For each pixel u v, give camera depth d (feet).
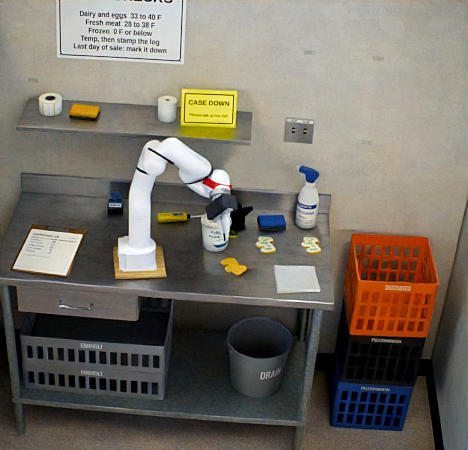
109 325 14.379
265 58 12.778
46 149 13.711
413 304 13.302
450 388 13.889
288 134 13.372
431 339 15.276
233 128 12.813
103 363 13.595
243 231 13.534
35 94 13.232
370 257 14.180
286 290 12.498
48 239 13.120
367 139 13.366
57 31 12.673
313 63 12.780
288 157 13.591
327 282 12.704
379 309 13.352
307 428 14.628
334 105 13.106
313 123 13.257
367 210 14.004
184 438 14.339
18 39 12.779
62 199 13.943
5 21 12.638
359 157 13.530
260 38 12.622
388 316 13.419
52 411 14.617
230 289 12.487
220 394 14.067
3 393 14.852
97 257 12.881
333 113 13.174
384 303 13.292
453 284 14.330
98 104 13.174
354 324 13.505
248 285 12.572
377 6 12.276
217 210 11.935
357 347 14.761
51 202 13.867
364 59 12.704
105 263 12.786
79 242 13.103
